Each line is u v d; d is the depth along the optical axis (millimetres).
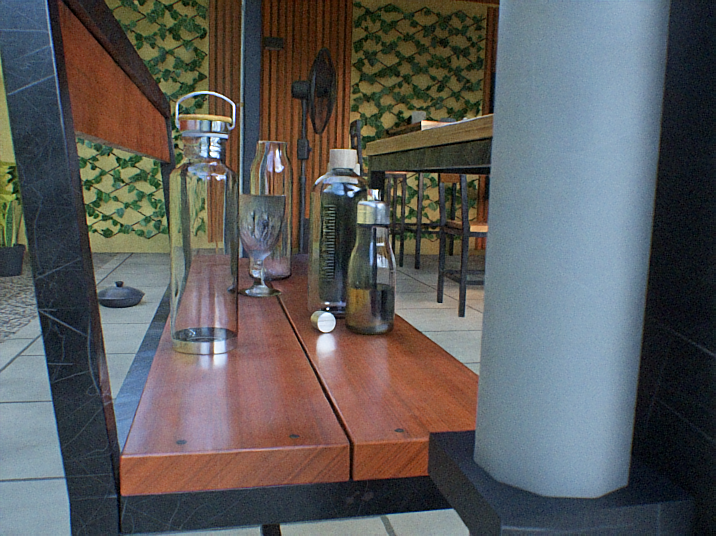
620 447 244
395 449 468
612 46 218
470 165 827
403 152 1120
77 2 478
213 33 5238
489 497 238
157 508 440
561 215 227
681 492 245
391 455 468
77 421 420
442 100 5733
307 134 5532
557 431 237
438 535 1171
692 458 243
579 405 235
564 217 226
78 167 423
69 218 402
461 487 260
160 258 5031
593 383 234
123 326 2721
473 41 5744
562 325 231
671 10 254
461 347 2554
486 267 259
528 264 236
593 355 232
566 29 220
